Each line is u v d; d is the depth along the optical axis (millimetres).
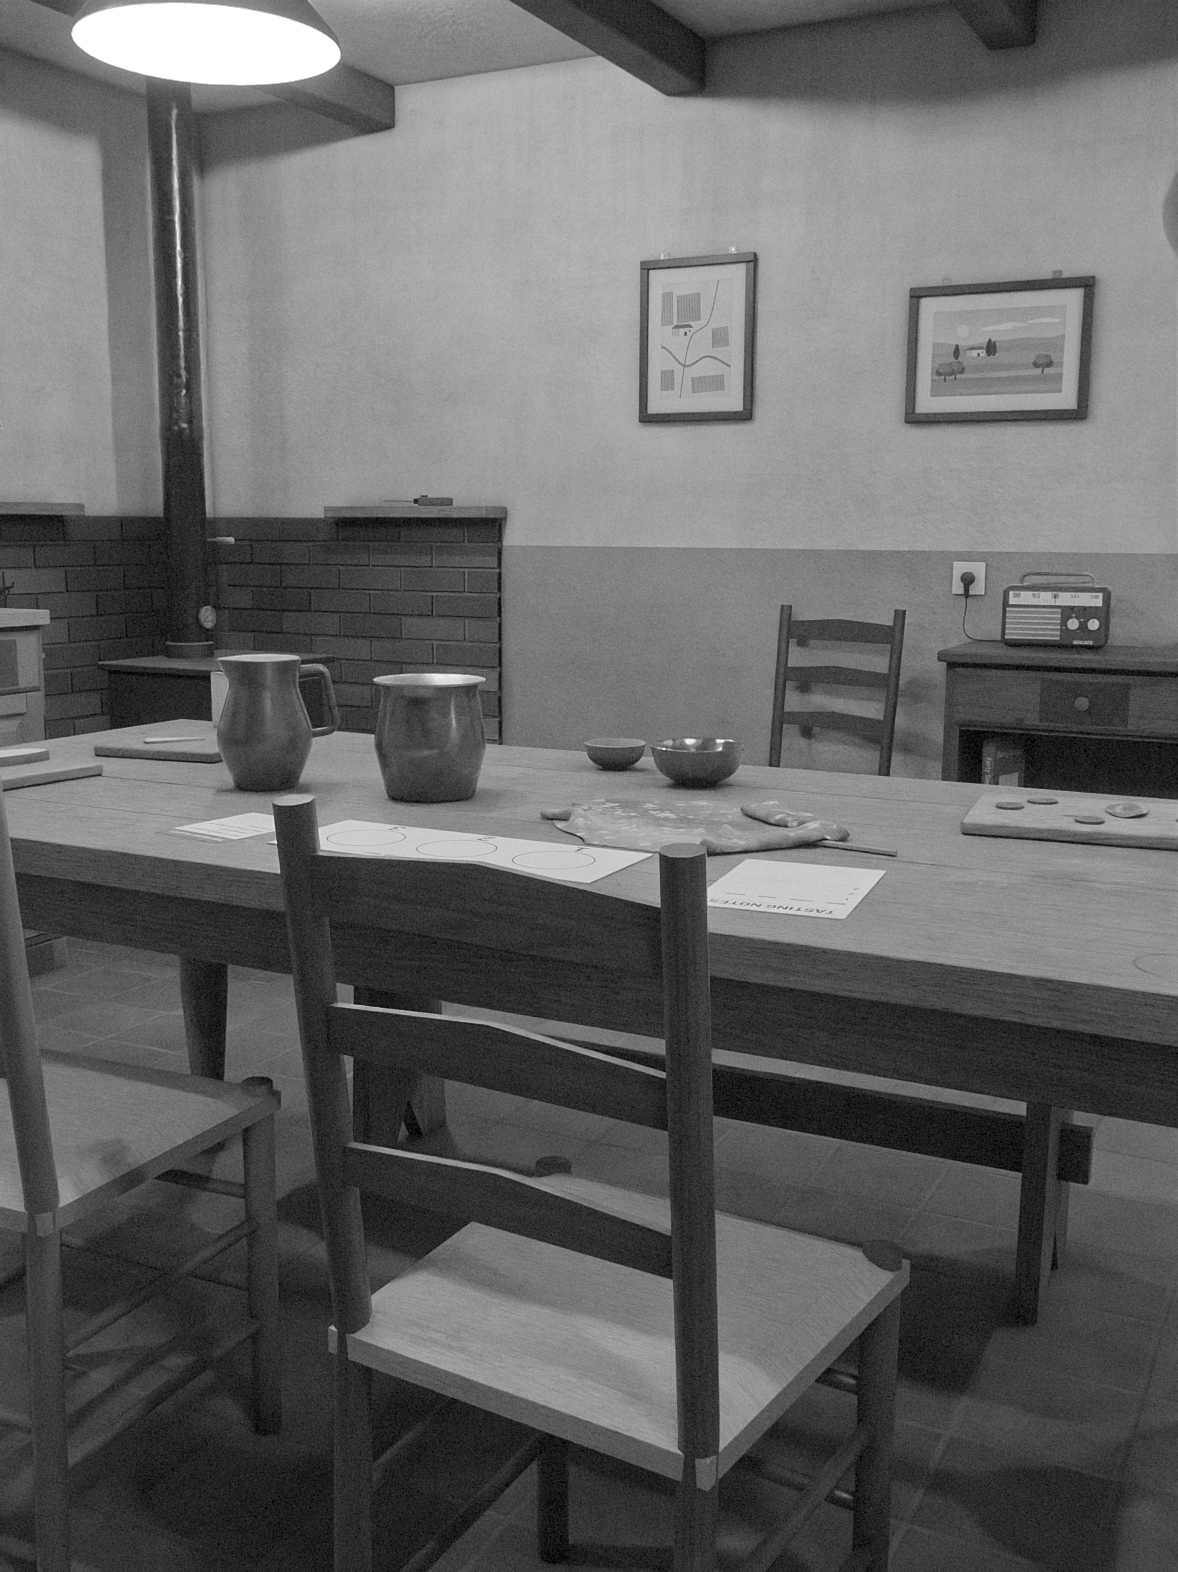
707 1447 1110
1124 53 3633
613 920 1041
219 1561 1649
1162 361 3693
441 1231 2422
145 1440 1866
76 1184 1553
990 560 3949
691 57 4017
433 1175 1195
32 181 4318
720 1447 1125
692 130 4148
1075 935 1324
